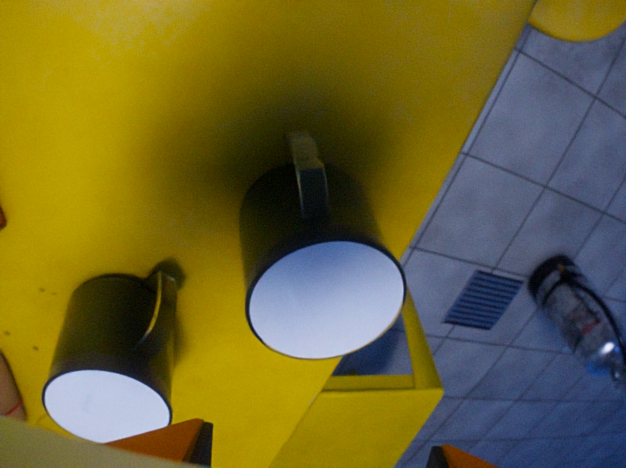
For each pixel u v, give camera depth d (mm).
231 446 471
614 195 1362
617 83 1143
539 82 1114
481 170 1233
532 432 2125
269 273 236
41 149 274
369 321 263
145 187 301
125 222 312
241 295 361
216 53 263
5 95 251
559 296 1344
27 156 274
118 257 326
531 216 1347
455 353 1630
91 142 278
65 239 311
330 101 290
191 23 251
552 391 1934
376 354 1557
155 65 261
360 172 320
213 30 256
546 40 1053
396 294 256
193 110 280
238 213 323
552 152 1236
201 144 292
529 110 1155
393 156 317
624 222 1437
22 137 267
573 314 1275
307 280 237
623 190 1358
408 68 285
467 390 1778
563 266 1404
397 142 312
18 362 367
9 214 293
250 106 284
